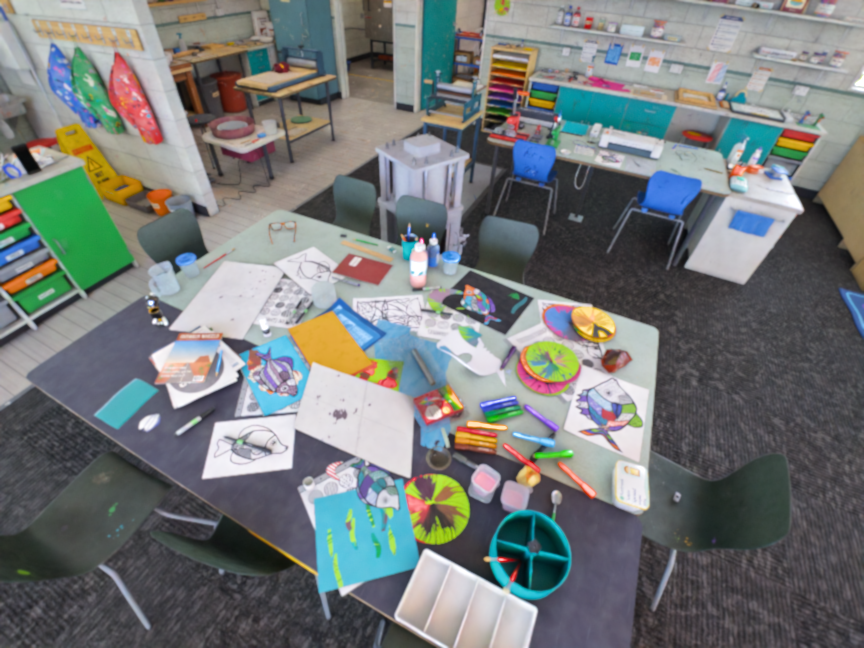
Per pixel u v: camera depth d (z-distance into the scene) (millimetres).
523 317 1688
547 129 3335
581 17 4143
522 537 1042
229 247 1973
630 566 1013
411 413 1322
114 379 1369
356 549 1018
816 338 2595
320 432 1254
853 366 2421
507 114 4834
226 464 1169
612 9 3986
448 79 6033
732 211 2728
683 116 4288
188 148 2988
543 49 4486
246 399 1336
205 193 3260
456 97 3333
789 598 1497
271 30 5485
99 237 2515
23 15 2815
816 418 2125
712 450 1966
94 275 2565
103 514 1285
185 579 1477
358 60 8029
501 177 4183
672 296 2853
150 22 2445
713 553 1616
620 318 1709
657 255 3235
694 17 3742
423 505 1107
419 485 1149
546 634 904
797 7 3313
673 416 2106
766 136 3672
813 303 2870
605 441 1276
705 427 2063
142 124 2817
